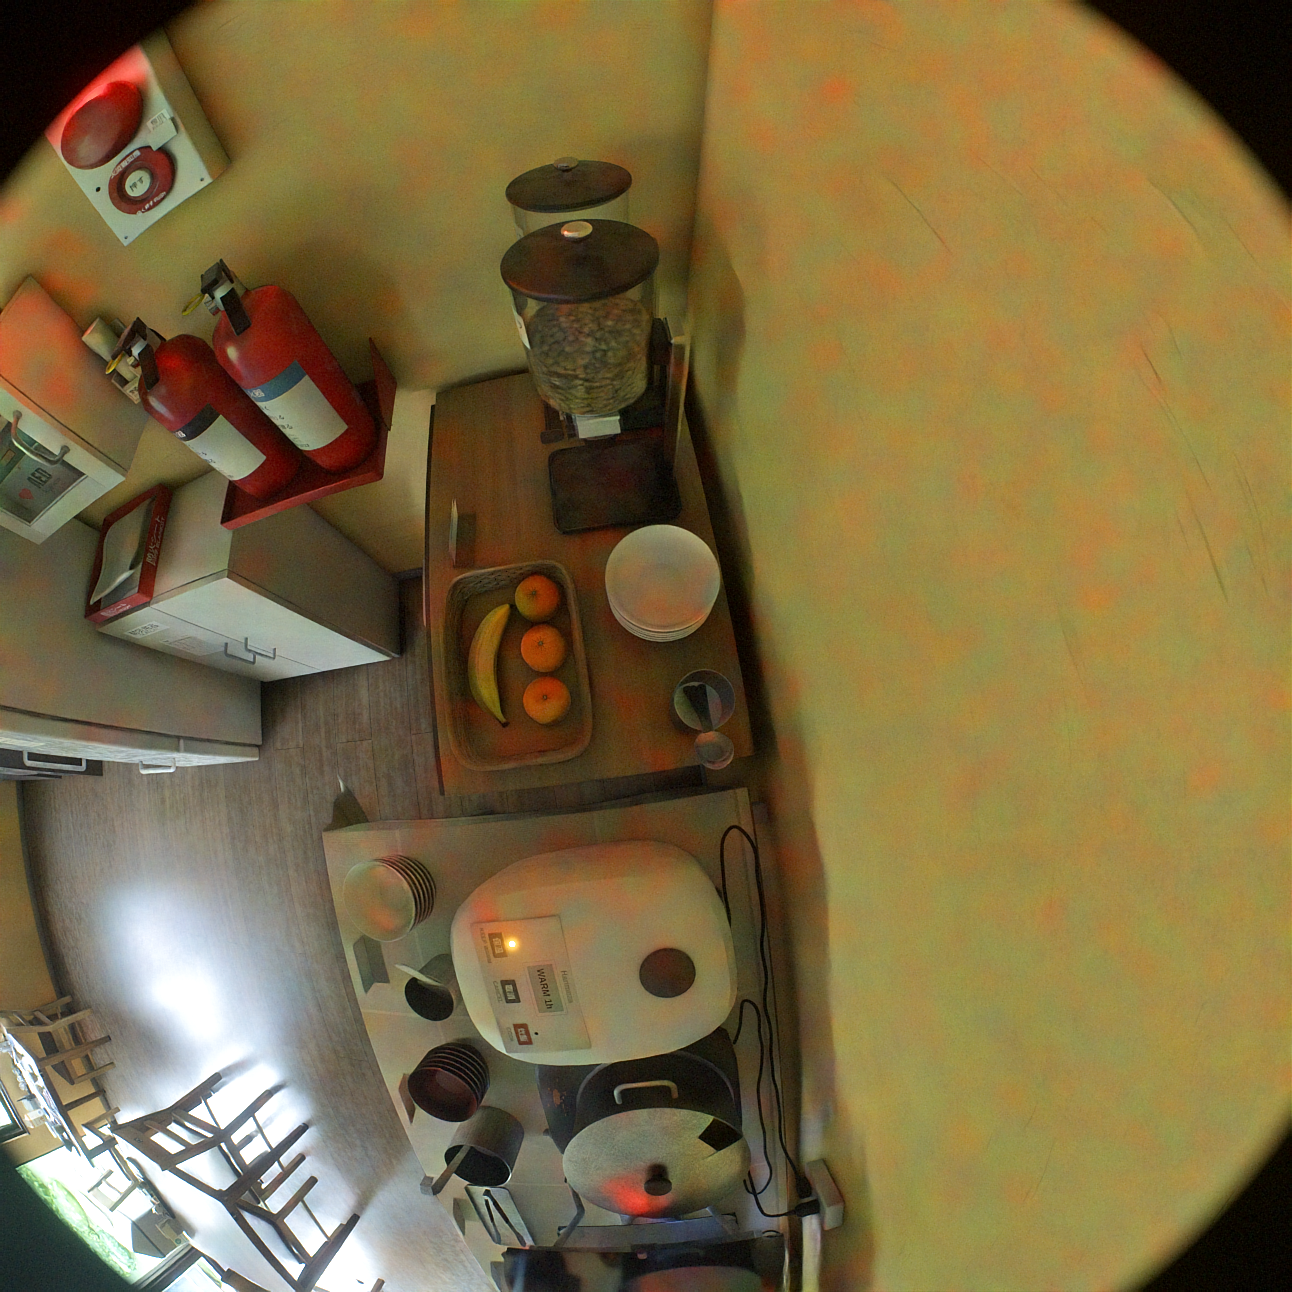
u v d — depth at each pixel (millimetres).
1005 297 138
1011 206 105
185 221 266
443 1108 520
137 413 490
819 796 514
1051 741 177
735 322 504
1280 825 51
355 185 357
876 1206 283
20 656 483
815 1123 533
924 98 101
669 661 693
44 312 191
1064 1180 86
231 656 1057
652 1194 378
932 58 74
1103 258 78
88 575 716
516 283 321
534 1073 634
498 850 709
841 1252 332
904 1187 244
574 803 1478
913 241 178
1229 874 70
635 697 683
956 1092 217
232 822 1439
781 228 314
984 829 231
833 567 406
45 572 560
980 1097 189
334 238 428
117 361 303
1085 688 153
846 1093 424
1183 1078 55
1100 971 126
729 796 725
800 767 571
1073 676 160
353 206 389
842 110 161
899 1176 259
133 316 350
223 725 1268
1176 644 103
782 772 651
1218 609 82
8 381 177
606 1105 476
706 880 530
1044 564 169
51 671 585
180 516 763
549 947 476
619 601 621
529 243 331
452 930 500
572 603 655
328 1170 1116
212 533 752
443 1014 589
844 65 127
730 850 710
